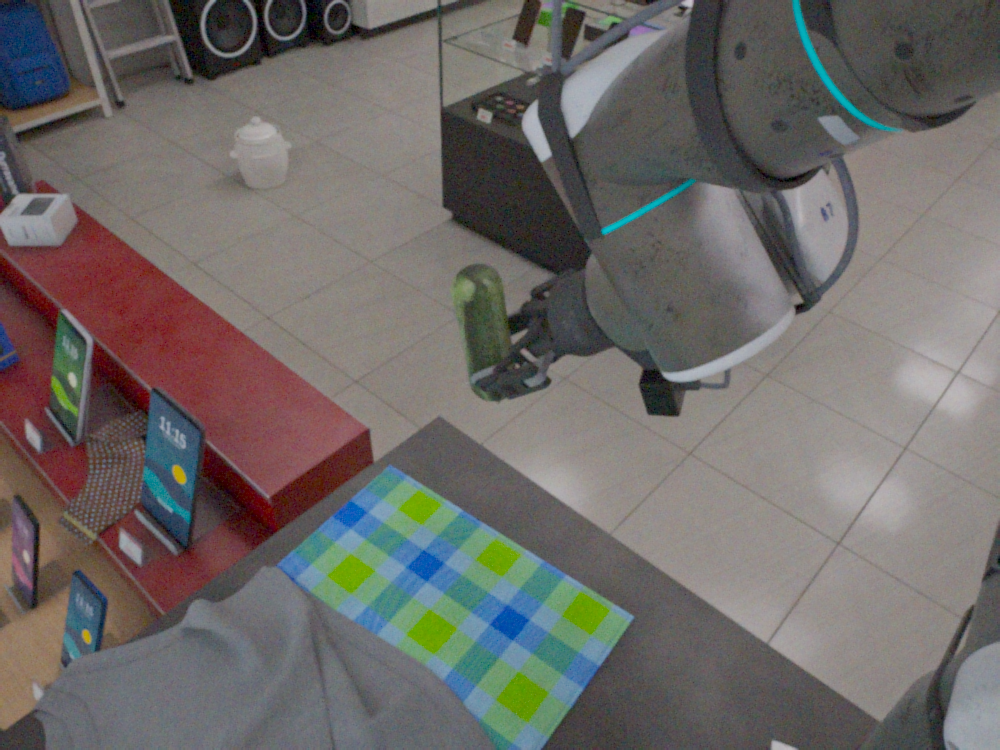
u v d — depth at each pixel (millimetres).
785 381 2482
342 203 3197
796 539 2038
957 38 294
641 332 541
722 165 409
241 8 3974
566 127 482
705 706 786
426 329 2624
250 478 1102
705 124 397
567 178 502
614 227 500
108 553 1152
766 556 1998
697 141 410
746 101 374
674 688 799
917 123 346
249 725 732
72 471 1229
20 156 1572
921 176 3507
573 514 958
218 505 1190
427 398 2386
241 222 3077
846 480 2188
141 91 3961
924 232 3158
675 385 727
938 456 2262
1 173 1524
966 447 2291
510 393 751
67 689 775
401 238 3019
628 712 780
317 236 3016
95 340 1315
